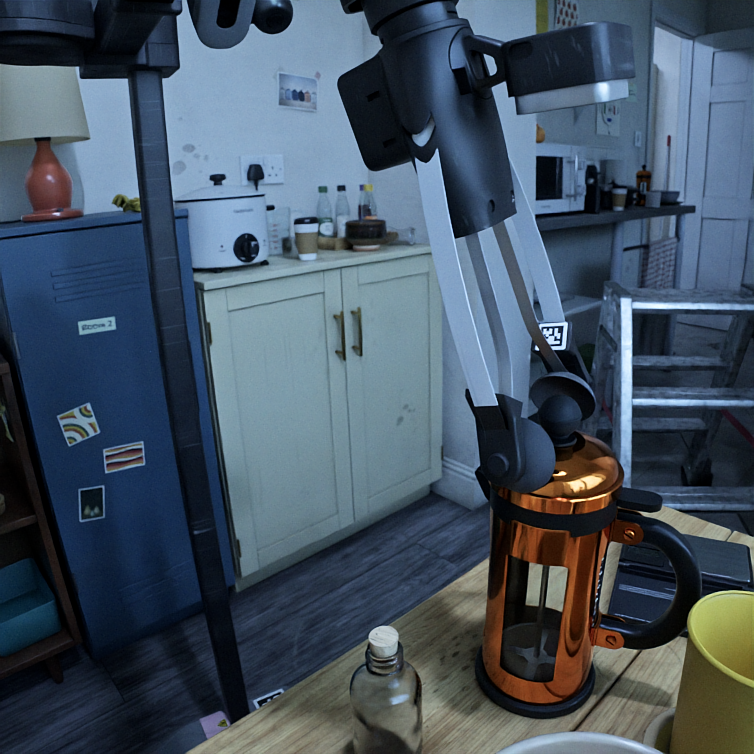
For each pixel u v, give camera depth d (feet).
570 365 1.151
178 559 4.483
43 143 3.739
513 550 1.067
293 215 5.947
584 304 8.136
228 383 4.491
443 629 1.412
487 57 5.162
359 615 4.857
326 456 5.350
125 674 4.212
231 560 4.835
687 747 0.923
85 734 3.684
